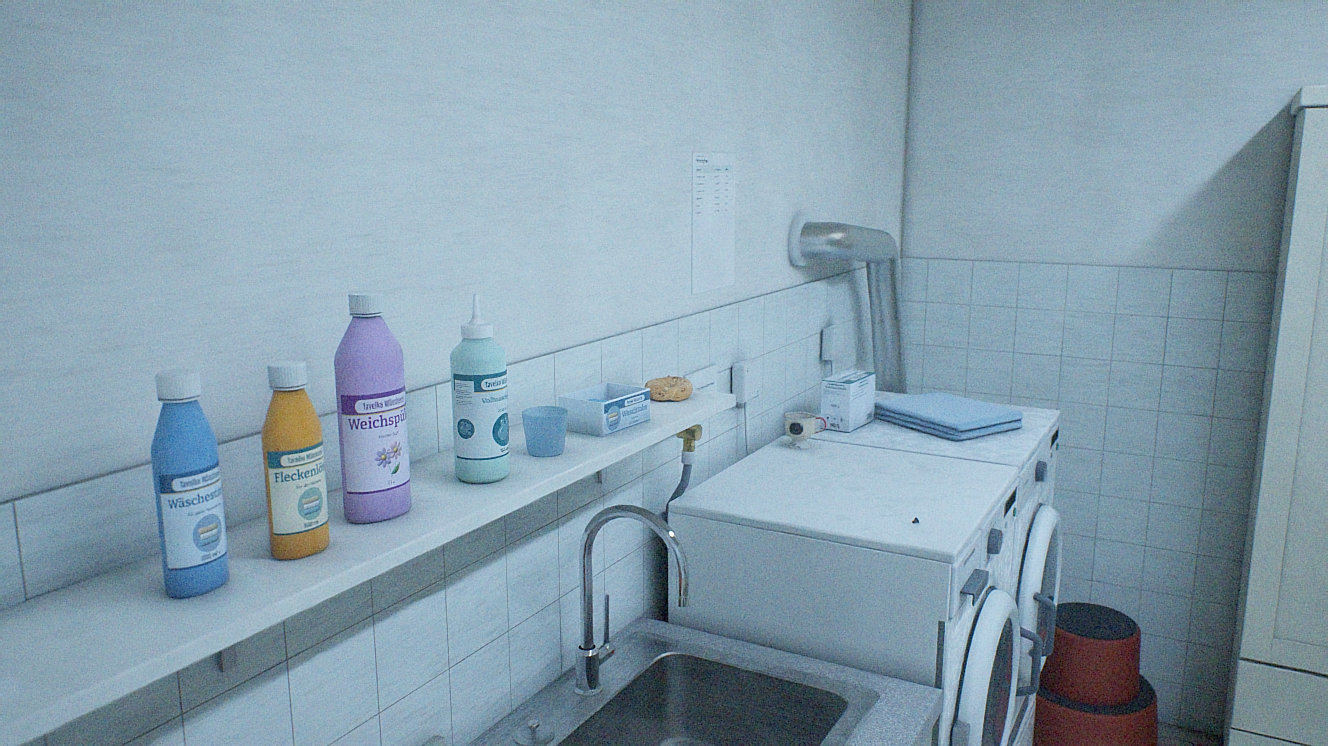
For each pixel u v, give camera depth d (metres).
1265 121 2.943
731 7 2.219
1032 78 3.228
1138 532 3.305
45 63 0.970
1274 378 2.604
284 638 1.285
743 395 2.370
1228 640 3.229
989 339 3.430
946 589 1.791
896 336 3.081
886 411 2.680
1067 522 3.410
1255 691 2.755
